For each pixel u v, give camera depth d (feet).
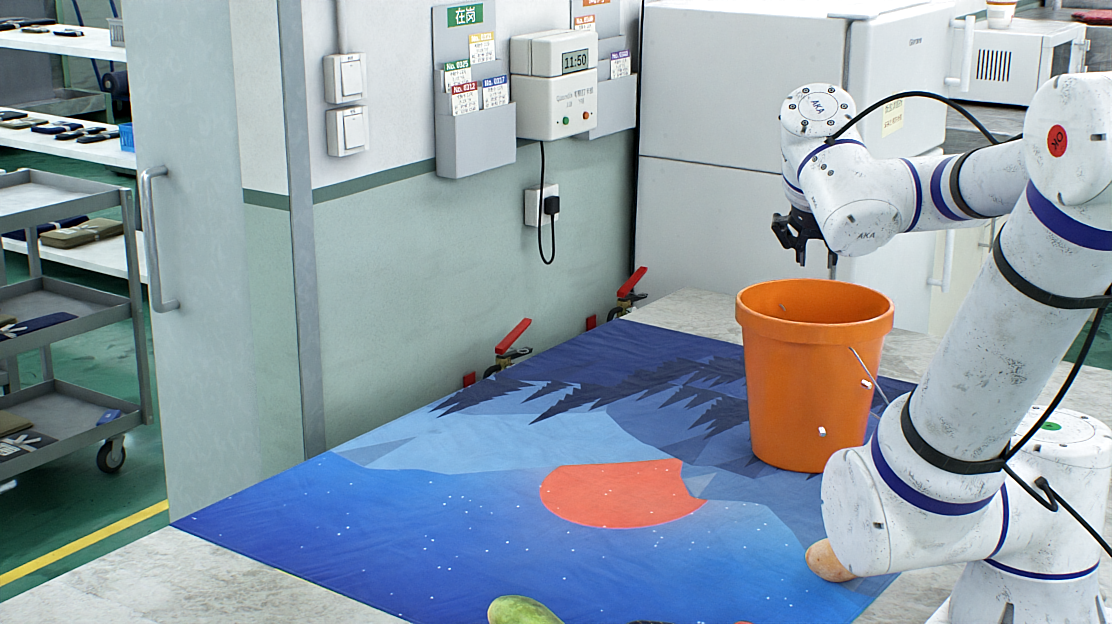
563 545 6.932
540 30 10.353
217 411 9.519
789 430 7.644
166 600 6.433
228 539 6.993
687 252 11.549
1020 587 5.822
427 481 7.637
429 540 6.982
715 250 11.393
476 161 9.686
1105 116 4.038
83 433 13.597
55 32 19.856
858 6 11.064
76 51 18.664
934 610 6.352
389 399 9.651
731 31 10.812
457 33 9.535
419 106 9.366
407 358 9.735
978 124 5.874
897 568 5.591
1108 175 4.082
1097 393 8.899
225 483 9.670
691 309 10.528
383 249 9.319
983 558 5.739
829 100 6.187
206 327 9.358
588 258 11.467
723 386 8.997
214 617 6.290
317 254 8.802
